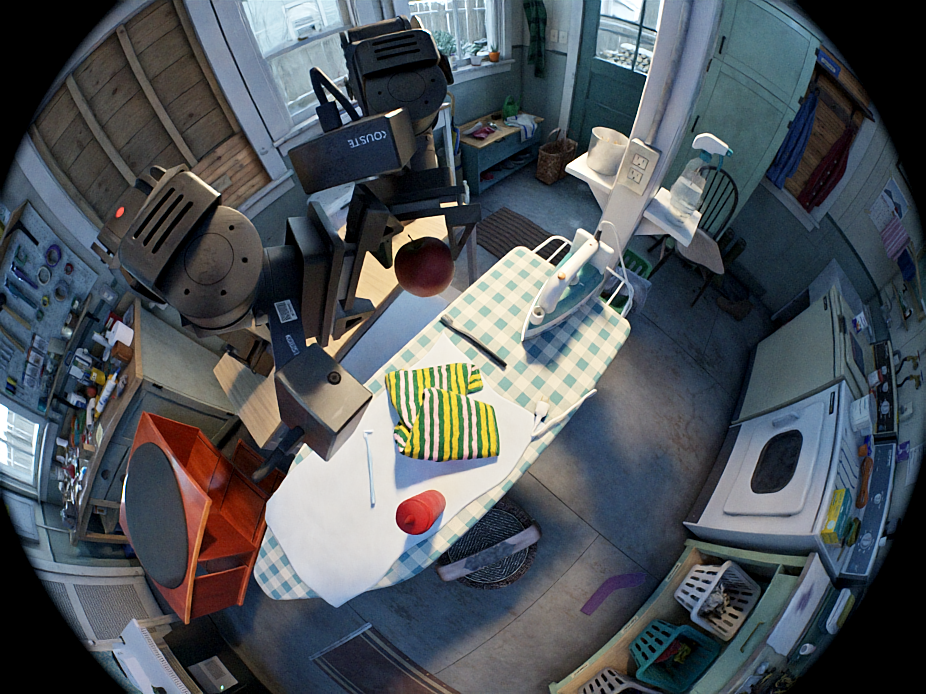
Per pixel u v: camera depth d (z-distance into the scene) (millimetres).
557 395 564
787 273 1177
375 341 1360
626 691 461
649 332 1527
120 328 674
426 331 649
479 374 591
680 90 276
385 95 141
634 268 1515
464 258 1851
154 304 980
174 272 85
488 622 958
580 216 1967
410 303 1435
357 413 136
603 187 601
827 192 494
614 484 1202
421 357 623
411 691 743
